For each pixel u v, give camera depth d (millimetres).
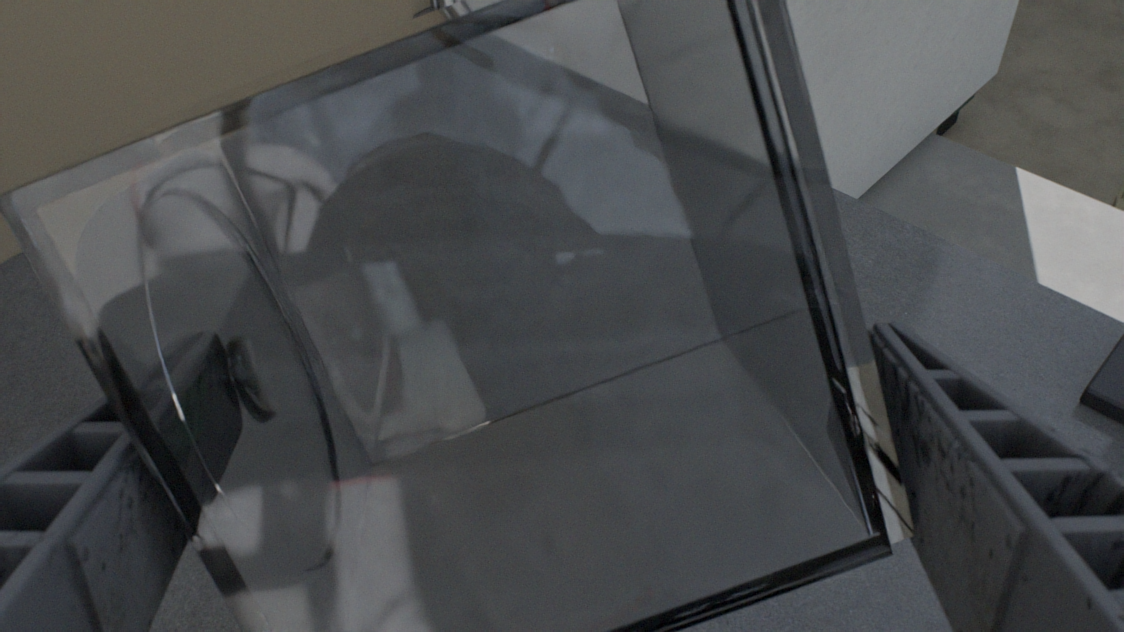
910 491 119
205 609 422
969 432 107
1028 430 109
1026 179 1877
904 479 121
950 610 107
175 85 627
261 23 652
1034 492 101
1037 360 490
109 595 98
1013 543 93
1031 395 474
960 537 105
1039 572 90
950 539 107
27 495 100
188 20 611
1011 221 1794
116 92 599
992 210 1819
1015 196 1843
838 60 1500
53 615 89
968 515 103
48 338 547
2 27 530
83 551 93
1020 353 494
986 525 98
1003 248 1745
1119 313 1617
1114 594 81
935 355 125
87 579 94
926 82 1835
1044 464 101
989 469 100
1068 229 1769
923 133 1965
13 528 102
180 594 428
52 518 102
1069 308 513
